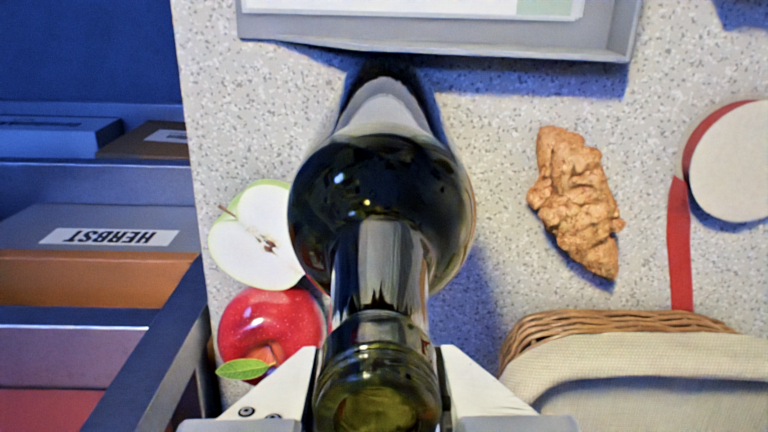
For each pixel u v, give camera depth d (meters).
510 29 0.368
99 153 0.964
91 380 0.462
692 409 0.485
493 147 0.404
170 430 0.471
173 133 1.097
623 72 0.383
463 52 0.339
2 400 0.448
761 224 0.430
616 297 0.456
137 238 0.712
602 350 0.367
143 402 0.363
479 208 0.423
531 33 0.369
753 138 0.379
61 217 0.774
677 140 0.403
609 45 0.366
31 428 0.420
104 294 0.655
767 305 0.460
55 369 0.458
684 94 0.389
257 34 0.368
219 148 0.404
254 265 0.390
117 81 1.269
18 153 1.087
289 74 0.383
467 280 0.449
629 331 0.415
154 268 0.641
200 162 0.408
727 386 0.458
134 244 0.696
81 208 0.808
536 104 0.392
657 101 0.391
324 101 0.390
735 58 0.380
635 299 0.457
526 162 0.409
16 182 0.815
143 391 0.373
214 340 0.471
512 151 0.405
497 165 0.410
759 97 0.389
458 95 0.389
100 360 0.454
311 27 0.367
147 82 1.270
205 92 0.387
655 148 0.405
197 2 0.364
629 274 0.447
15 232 0.722
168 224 0.760
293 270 0.392
